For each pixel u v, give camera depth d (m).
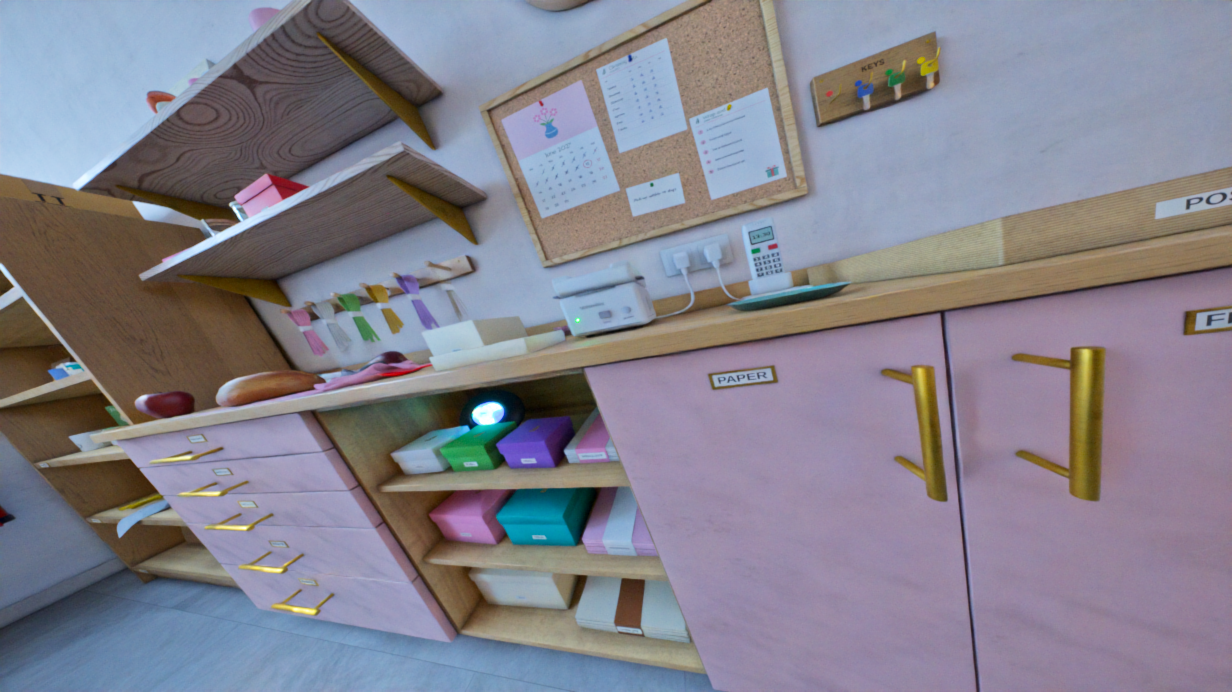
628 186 0.583
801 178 0.509
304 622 0.768
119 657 0.778
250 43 0.465
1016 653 0.293
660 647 0.483
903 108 0.465
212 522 0.659
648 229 0.599
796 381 0.261
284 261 0.783
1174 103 0.401
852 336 0.240
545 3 0.518
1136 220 0.201
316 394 0.402
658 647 0.484
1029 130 0.441
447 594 0.580
